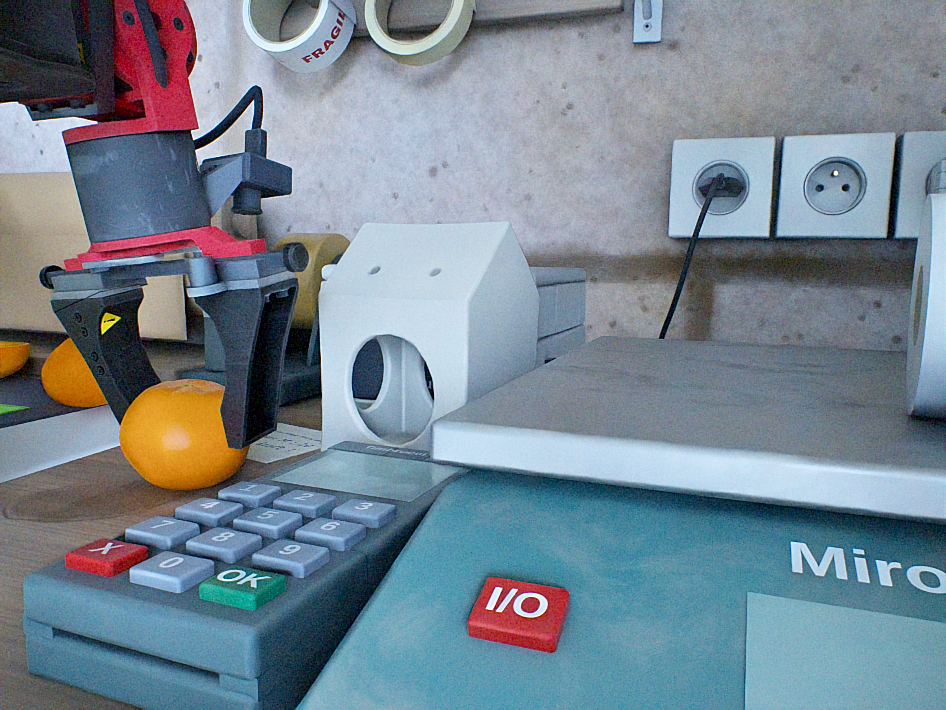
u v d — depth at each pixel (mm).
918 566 173
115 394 394
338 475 302
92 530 319
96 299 380
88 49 316
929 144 559
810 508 193
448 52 675
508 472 220
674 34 656
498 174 724
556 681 152
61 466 413
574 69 689
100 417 535
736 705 143
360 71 762
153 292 720
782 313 651
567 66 691
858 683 145
